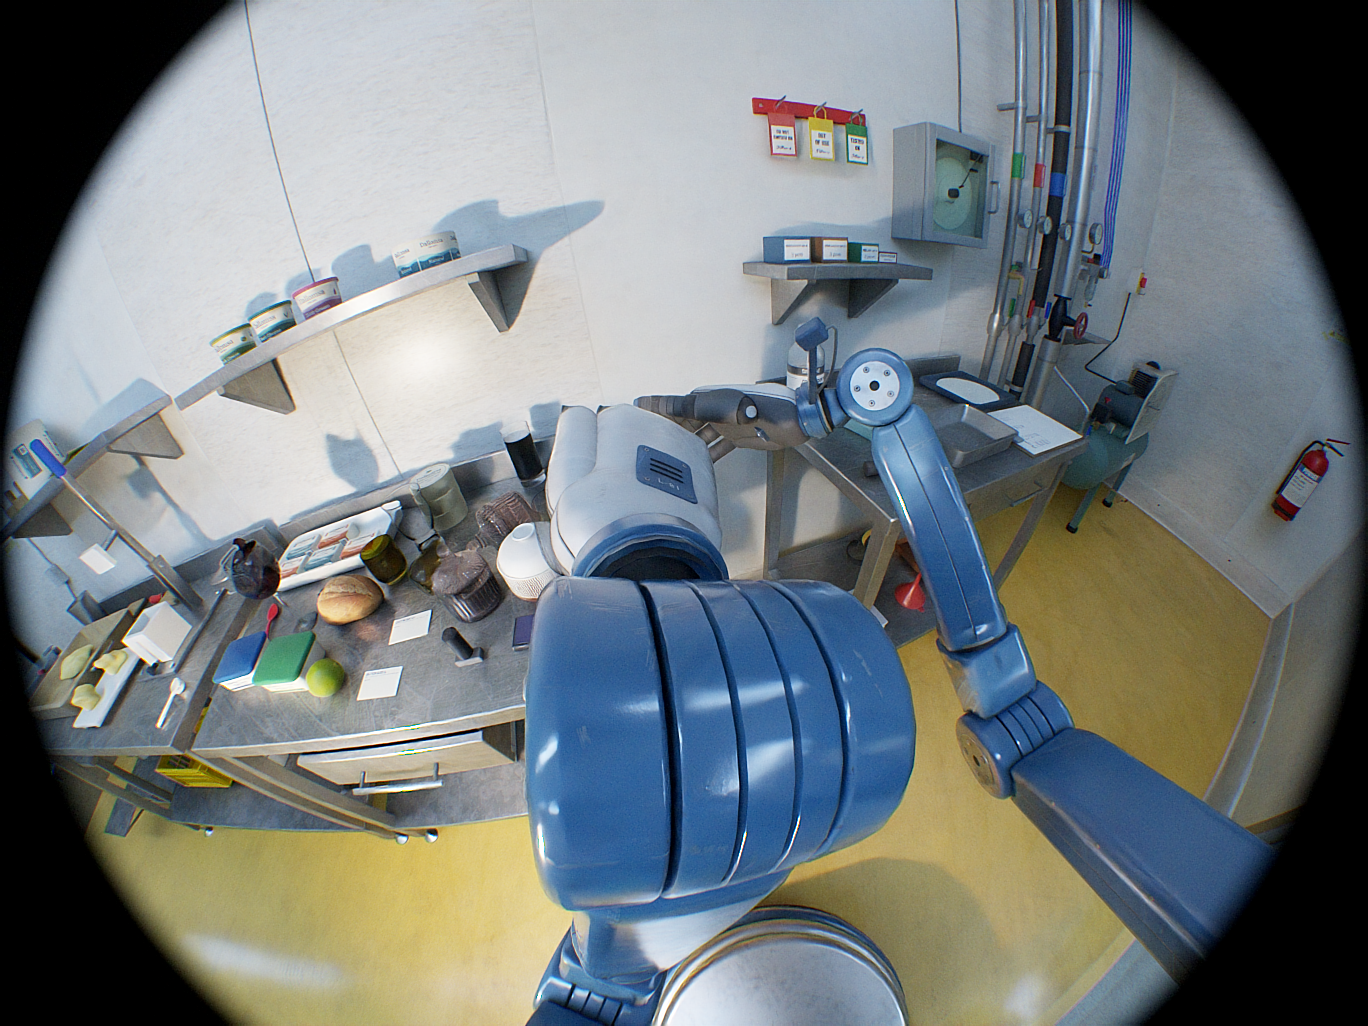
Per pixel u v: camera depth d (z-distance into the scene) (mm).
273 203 410
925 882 696
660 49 483
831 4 442
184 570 669
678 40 476
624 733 52
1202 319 948
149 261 308
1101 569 1372
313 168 410
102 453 374
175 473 581
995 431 764
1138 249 1090
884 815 63
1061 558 1486
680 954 129
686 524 147
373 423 783
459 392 822
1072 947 397
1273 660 579
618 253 751
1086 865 142
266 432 669
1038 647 1175
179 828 615
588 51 456
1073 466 1397
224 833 689
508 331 781
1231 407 923
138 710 337
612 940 81
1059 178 719
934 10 440
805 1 436
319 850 769
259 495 740
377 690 470
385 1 255
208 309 449
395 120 426
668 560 157
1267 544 804
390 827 743
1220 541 1092
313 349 625
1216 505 1107
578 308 801
